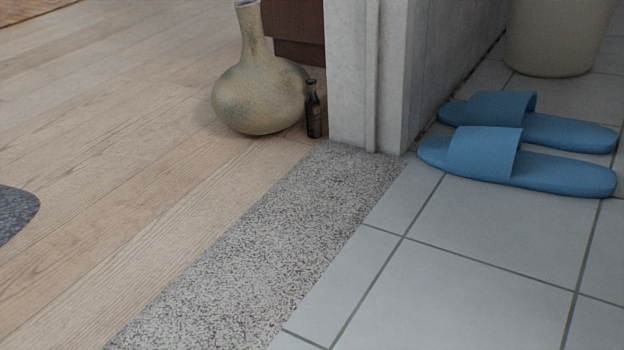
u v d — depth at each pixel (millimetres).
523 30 996
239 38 1333
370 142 829
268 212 736
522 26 994
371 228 701
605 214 693
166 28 1432
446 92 959
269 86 848
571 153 811
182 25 1444
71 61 1277
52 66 1258
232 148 897
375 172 797
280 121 862
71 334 594
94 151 921
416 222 705
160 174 846
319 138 903
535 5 955
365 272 636
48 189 834
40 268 686
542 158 776
